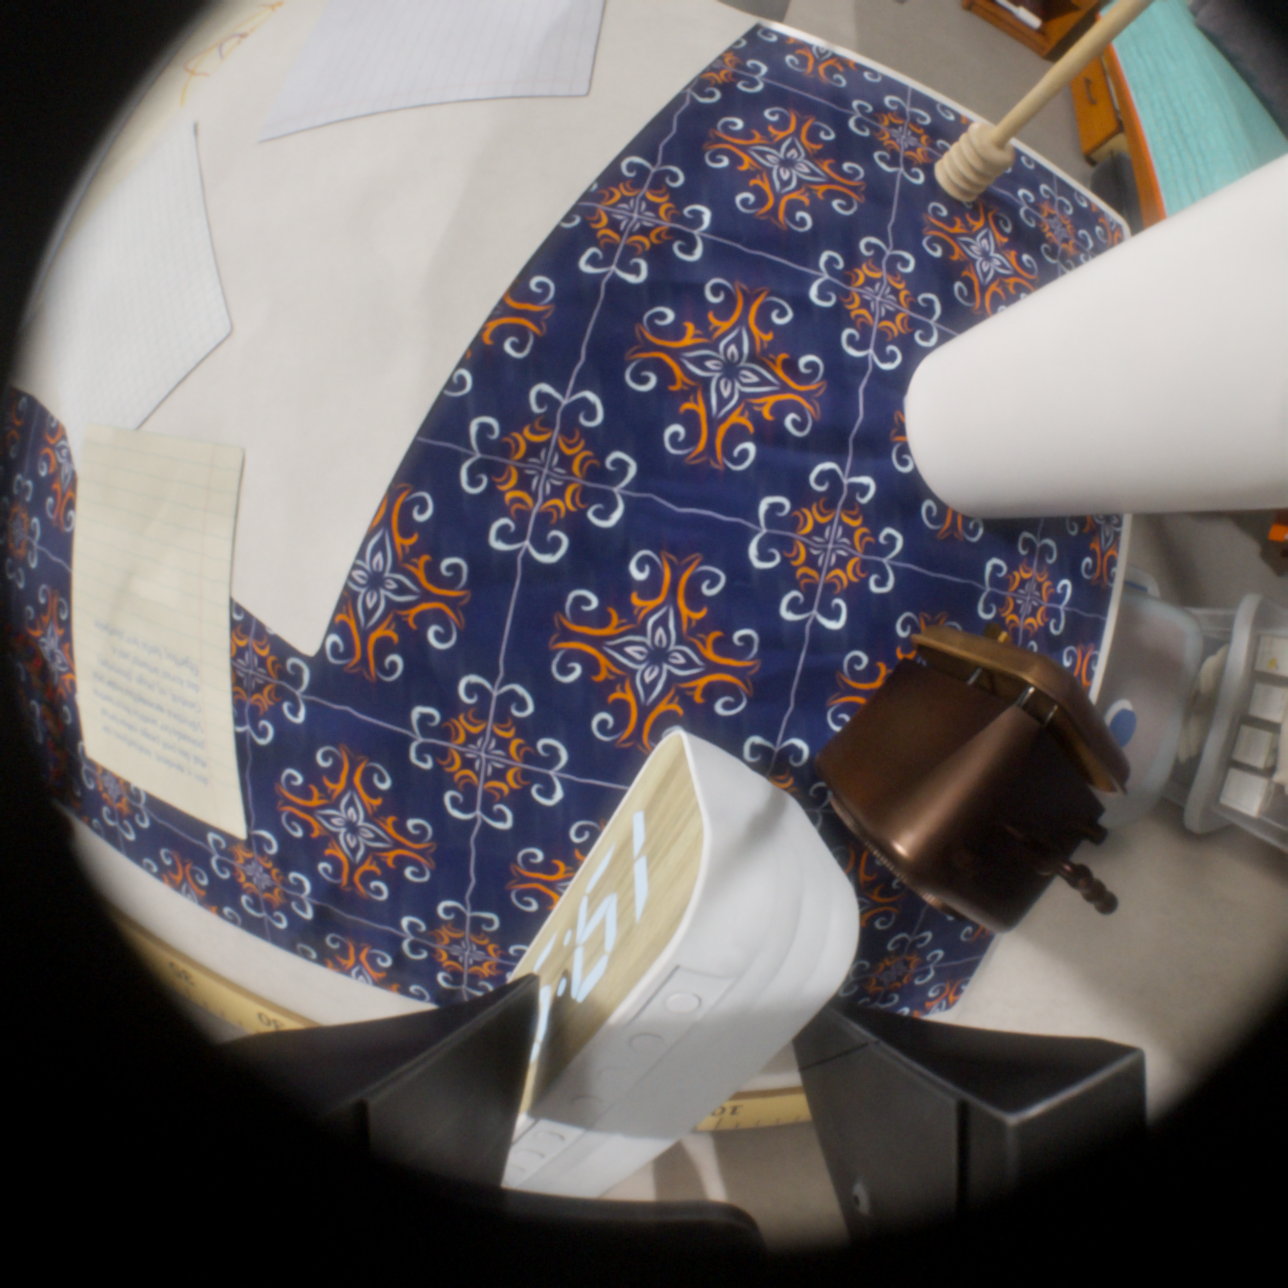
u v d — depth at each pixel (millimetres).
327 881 98
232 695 95
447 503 113
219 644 95
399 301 109
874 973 135
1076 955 259
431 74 108
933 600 139
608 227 122
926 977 140
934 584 140
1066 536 152
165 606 90
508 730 114
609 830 114
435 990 103
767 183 132
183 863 84
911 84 148
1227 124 603
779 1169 102
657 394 124
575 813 117
